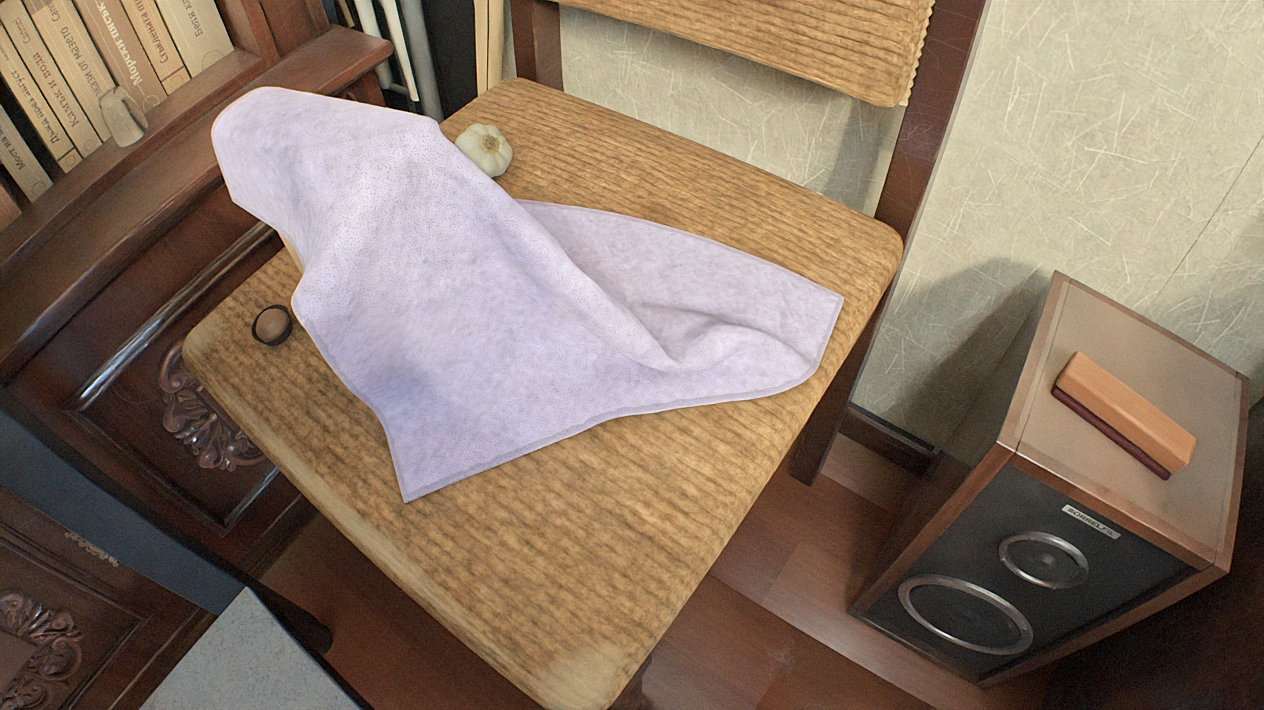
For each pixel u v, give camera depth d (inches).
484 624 13.68
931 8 16.15
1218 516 14.25
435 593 14.13
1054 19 16.21
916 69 17.10
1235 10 12.34
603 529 14.87
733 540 33.48
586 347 17.14
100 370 20.03
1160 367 17.27
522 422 16.38
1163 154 16.48
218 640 21.87
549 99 24.90
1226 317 18.03
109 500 16.46
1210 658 14.00
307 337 18.28
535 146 22.77
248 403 17.28
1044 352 17.86
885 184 20.02
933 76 16.85
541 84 26.65
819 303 18.29
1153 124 16.14
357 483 15.67
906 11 15.64
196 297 22.47
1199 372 17.05
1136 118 16.41
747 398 16.62
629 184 21.27
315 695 20.83
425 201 12.56
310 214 12.20
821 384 17.27
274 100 12.87
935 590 24.46
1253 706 10.94
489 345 16.19
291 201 12.67
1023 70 17.95
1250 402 19.06
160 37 20.77
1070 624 20.34
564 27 28.80
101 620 23.45
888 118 22.40
